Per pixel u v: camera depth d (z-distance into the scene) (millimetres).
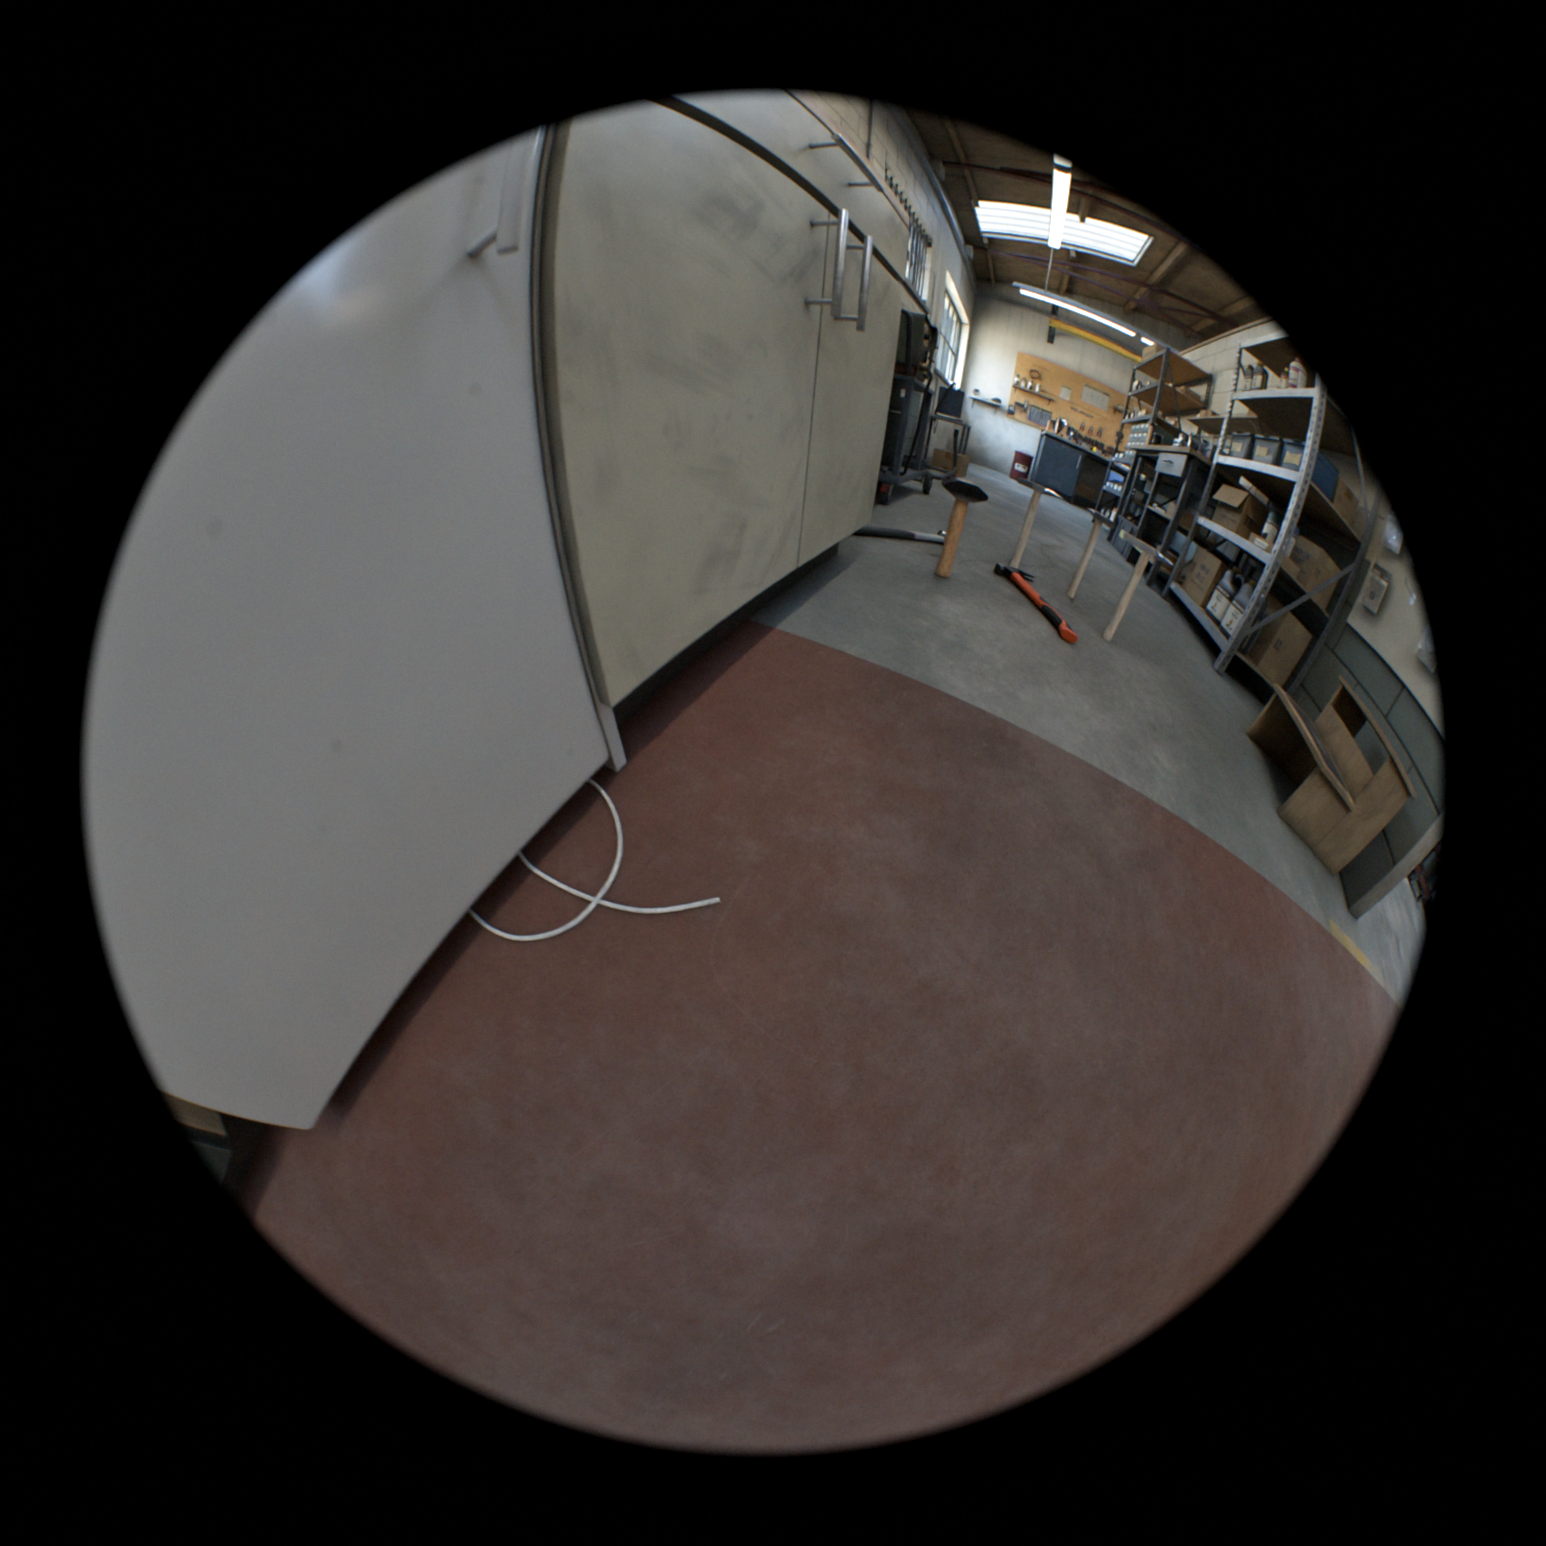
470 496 165
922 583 864
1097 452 3256
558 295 109
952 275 1713
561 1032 279
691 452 297
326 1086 140
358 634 143
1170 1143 160
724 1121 246
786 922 362
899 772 483
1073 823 443
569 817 419
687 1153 225
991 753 514
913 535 1074
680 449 284
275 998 111
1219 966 286
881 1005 313
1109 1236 110
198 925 59
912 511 1382
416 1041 240
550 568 249
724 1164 221
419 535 150
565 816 419
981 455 4581
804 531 570
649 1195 196
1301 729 405
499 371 126
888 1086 265
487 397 132
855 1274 149
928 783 474
